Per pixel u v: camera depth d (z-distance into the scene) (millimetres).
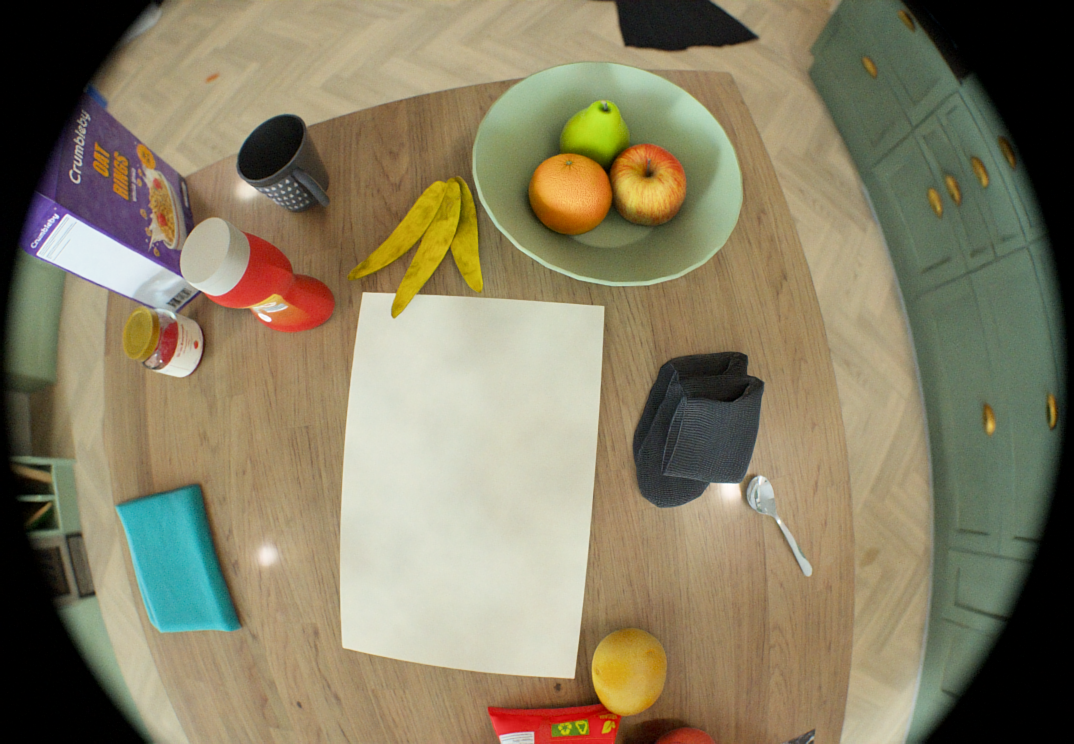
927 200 1081
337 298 457
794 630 409
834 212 1447
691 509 429
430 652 409
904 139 1085
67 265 260
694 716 397
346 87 1515
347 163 478
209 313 456
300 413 441
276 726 389
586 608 417
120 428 437
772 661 405
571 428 439
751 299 457
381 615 414
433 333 451
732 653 408
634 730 396
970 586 969
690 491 420
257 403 442
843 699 392
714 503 430
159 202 390
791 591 416
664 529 427
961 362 1070
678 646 410
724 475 404
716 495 431
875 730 1162
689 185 441
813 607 412
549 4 1575
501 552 424
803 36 1587
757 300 457
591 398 442
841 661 401
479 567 422
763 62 1545
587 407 441
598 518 429
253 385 445
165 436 436
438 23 1560
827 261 1419
